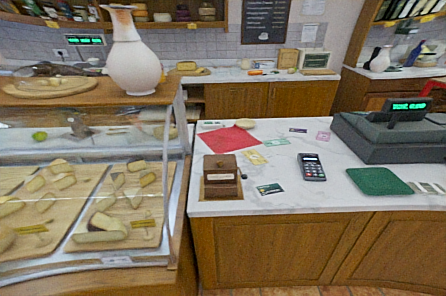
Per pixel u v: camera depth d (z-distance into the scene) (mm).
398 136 945
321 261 1113
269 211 806
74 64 2435
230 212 801
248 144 1161
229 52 2668
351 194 852
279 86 2356
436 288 1259
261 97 2424
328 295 1347
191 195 853
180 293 734
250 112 2527
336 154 1079
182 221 844
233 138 1216
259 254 1046
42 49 2579
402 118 988
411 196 843
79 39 2354
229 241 966
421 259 1104
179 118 1096
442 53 2802
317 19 2500
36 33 2490
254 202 821
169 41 2568
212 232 917
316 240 989
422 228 951
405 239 1004
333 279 1242
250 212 805
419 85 2388
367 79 2385
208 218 858
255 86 2340
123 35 668
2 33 2505
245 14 2421
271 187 885
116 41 685
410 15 2358
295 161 1033
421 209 829
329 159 1045
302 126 1330
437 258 1091
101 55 2631
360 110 2543
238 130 1294
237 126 1300
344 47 2694
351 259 1107
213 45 2613
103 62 2667
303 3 2394
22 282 699
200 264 1091
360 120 1046
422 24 2600
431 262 1115
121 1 2323
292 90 2386
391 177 917
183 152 1181
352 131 1082
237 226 900
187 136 1130
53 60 2649
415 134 942
